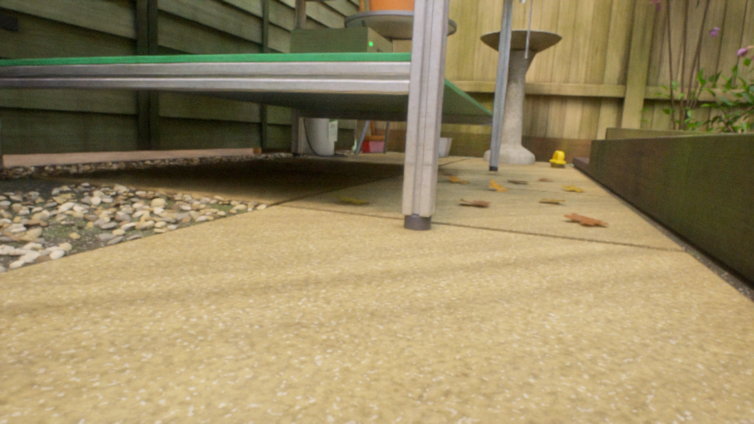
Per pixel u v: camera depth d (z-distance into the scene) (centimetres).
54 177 97.8
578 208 91.1
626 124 270.2
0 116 109.7
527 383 24.2
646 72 262.7
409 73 59.2
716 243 53.8
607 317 34.0
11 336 26.0
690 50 260.3
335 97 126.8
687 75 262.7
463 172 170.7
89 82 76.9
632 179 105.0
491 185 114.0
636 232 68.5
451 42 305.1
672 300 38.5
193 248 47.2
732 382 25.0
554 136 292.2
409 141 60.4
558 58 284.5
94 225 56.3
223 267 41.4
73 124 128.1
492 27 294.8
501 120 182.3
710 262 54.6
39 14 114.8
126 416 19.6
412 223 61.9
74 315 29.5
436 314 33.1
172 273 39.0
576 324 32.4
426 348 27.7
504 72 179.3
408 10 213.1
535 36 237.9
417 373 24.7
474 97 305.1
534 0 284.4
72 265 39.5
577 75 282.5
